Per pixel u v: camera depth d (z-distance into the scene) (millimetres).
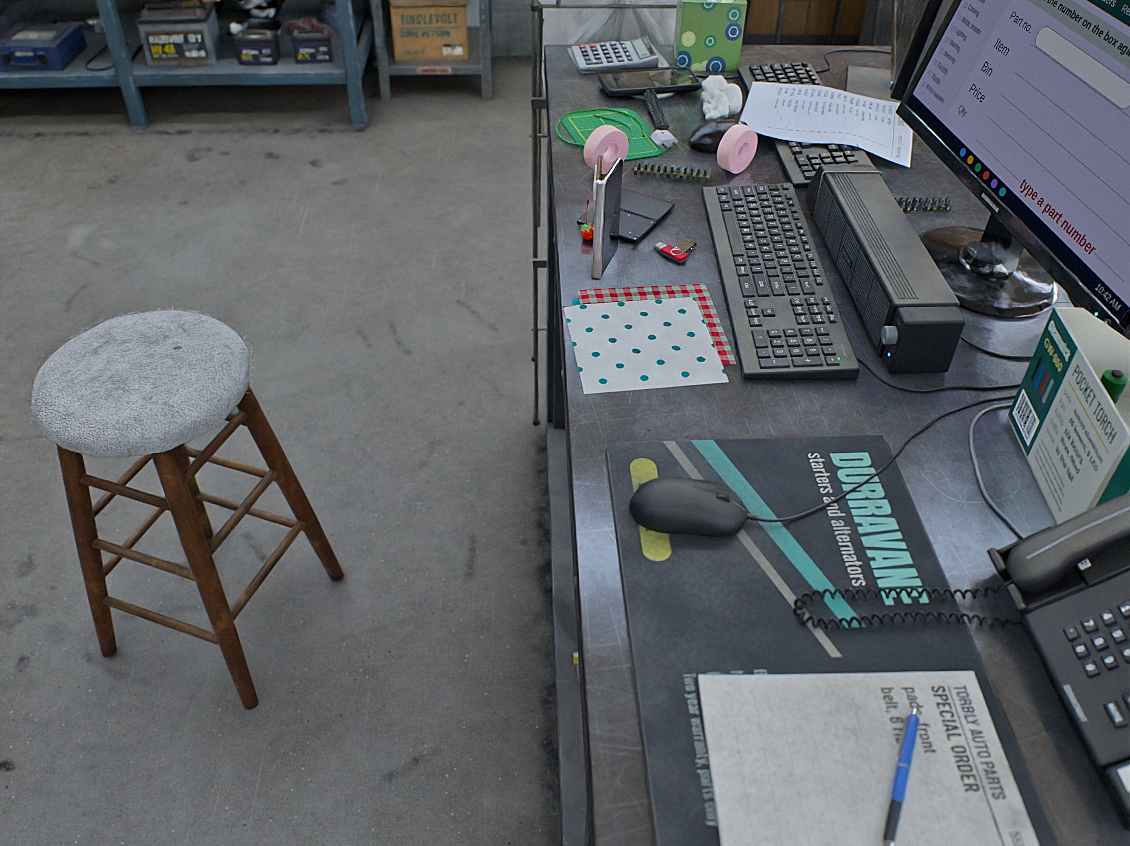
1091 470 893
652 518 929
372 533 2258
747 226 1340
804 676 814
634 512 943
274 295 2967
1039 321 1213
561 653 1908
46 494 2334
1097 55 1083
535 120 1982
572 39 1917
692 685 812
